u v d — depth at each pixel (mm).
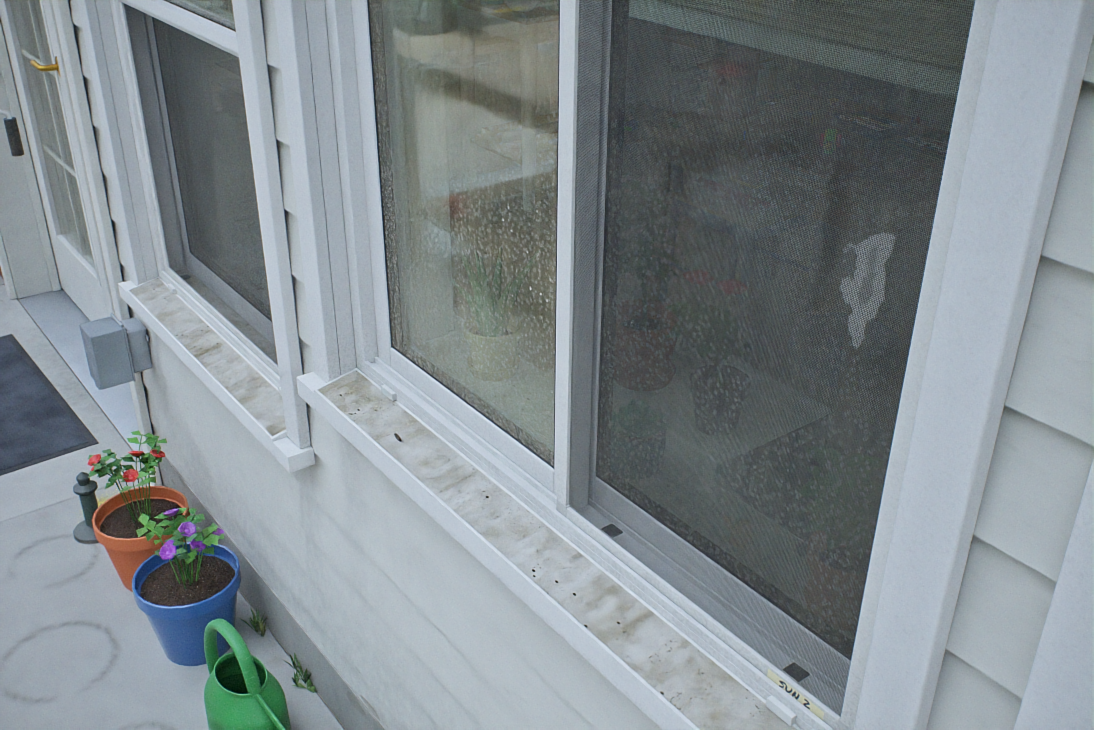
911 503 848
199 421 2572
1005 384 767
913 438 828
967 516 815
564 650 1436
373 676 2075
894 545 875
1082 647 760
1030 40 667
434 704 1860
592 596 1304
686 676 1191
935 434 810
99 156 2599
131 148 2421
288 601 2397
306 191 1613
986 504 822
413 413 1653
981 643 863
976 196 727
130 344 2693
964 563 845
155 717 2329
